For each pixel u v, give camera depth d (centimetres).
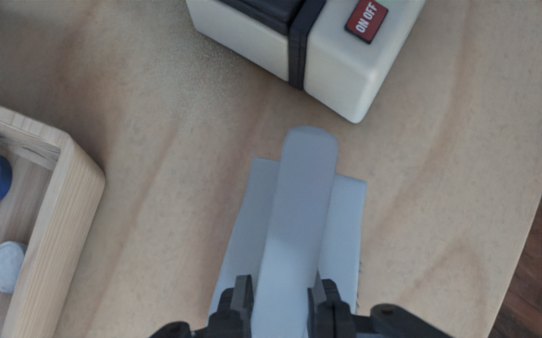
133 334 27.5
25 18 27.6
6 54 28.0
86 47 26.9
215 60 25.4
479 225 23.3
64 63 27.2
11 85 28.0
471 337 23.8
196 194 26.2
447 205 23.6
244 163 25.6
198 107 25.8
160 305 27.0
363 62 18.0
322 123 24.6
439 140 23.4
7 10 27.8
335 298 15.5
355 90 20.0
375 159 24.2
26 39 27.6
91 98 27.0
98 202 26.7
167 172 26.4
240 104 25.3
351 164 24.4
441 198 23.6
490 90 22.5
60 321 28.3
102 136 27.0
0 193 27.0
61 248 24.3
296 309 15.9
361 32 17.7
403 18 17.5
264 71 24.9
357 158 24.3
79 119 27.2
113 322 27.6
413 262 24.2
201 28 24.2
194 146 26.0
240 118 25.4
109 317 27.7
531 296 101.8
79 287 27.9
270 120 25.1
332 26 18.1
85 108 27.1
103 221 27.4
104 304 27.7
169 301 26.9
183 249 26.5
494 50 22.2
